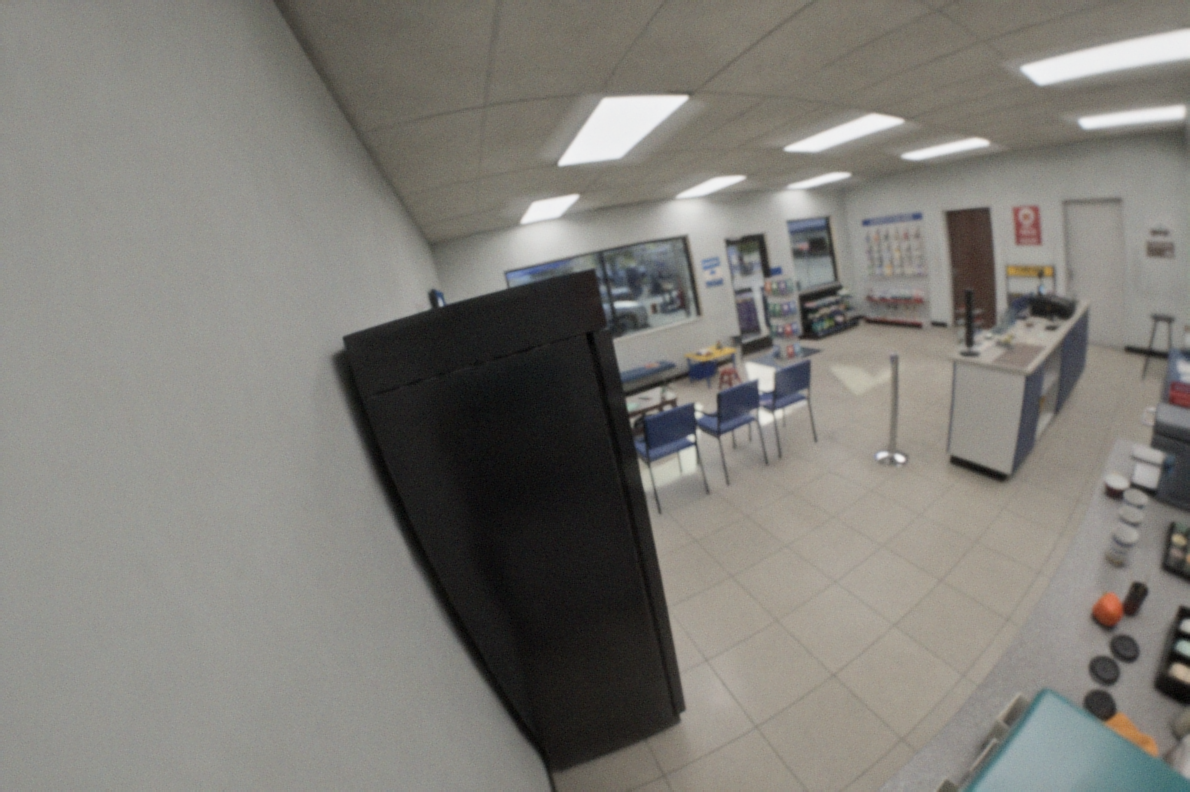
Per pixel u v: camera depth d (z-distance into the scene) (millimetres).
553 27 1146
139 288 261
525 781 939
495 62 1300
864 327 6931
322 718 337
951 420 2442
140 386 250
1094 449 1804
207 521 303
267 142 604
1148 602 378
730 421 3395
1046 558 1358
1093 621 467
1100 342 3098
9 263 103
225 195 448
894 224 6062
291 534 462
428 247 4710
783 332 4177
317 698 351
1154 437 591
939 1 888
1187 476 458
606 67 1538
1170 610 310
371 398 839
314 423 653
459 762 622
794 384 3353
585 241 5629
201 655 219
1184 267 1637
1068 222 3154
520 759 1021
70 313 168
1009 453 1978
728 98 2104
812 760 1073
